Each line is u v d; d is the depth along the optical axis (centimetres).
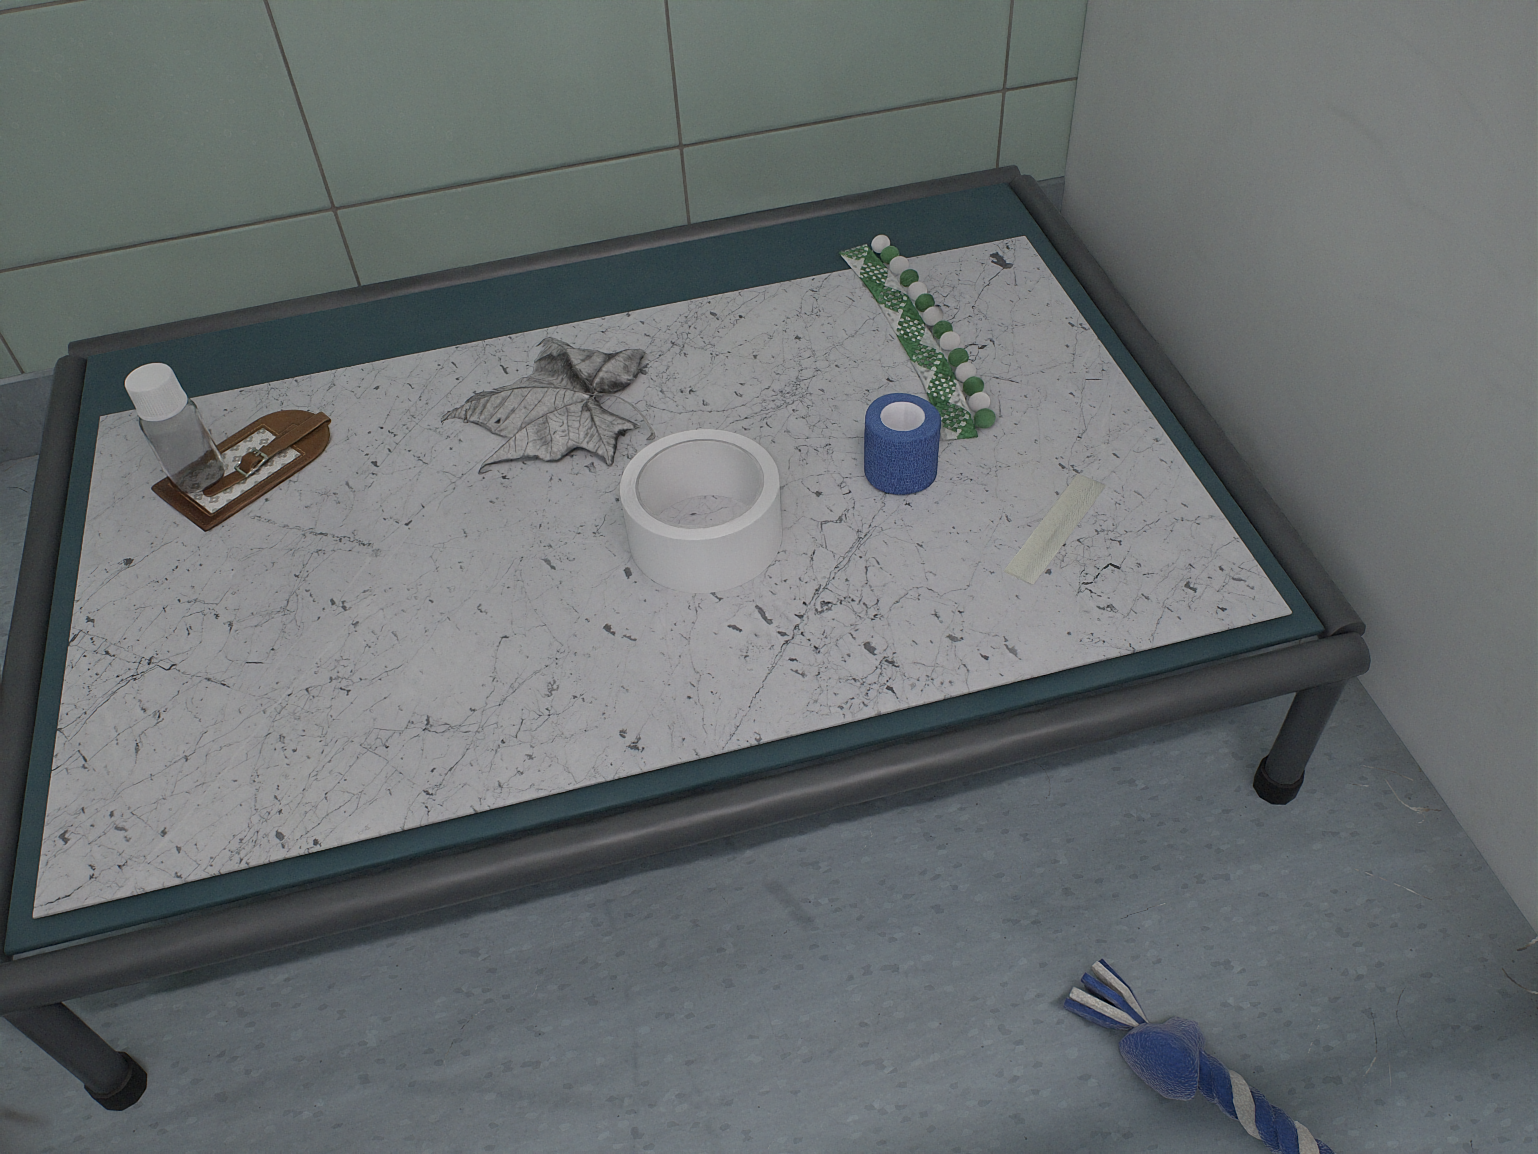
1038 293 100.8
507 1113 76.4
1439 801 87.5
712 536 77.9
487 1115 76.4
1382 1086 75.2
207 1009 81.4
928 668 76.7
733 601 80.9
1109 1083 76.1
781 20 106.6
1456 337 76.4
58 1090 78.3
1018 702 75.4
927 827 87.9
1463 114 71.7
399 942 83.9
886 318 99.5
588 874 86.7
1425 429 81.0
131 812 72.4
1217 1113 74.6
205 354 100.4
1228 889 83.9
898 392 93.6
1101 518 84.2
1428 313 78.3
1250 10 89.1
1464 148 72.3
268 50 97.9
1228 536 82.7
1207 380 106.6
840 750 73.9
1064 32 114.0
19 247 103.7
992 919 83.3
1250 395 100.6
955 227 107.3
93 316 109.7
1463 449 78.0
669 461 84.1
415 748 74.5
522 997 81.1
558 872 70.4
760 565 81.8
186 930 67.7
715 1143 74.8
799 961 82.0
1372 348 84.4
